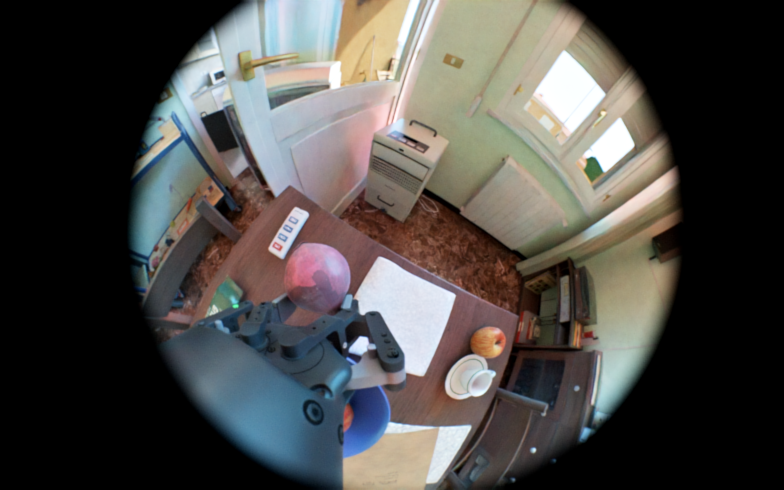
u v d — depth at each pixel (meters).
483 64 0.463
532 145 0.664
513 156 0.822
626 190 0.317
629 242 0.369
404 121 0.830
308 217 0.309
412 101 0.845
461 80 0.603
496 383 0.218
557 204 0.787
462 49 0.434
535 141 0.654
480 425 0.160
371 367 0.051
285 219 0.288
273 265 0.236
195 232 0.126
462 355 0.251
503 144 0.801
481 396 0.196
